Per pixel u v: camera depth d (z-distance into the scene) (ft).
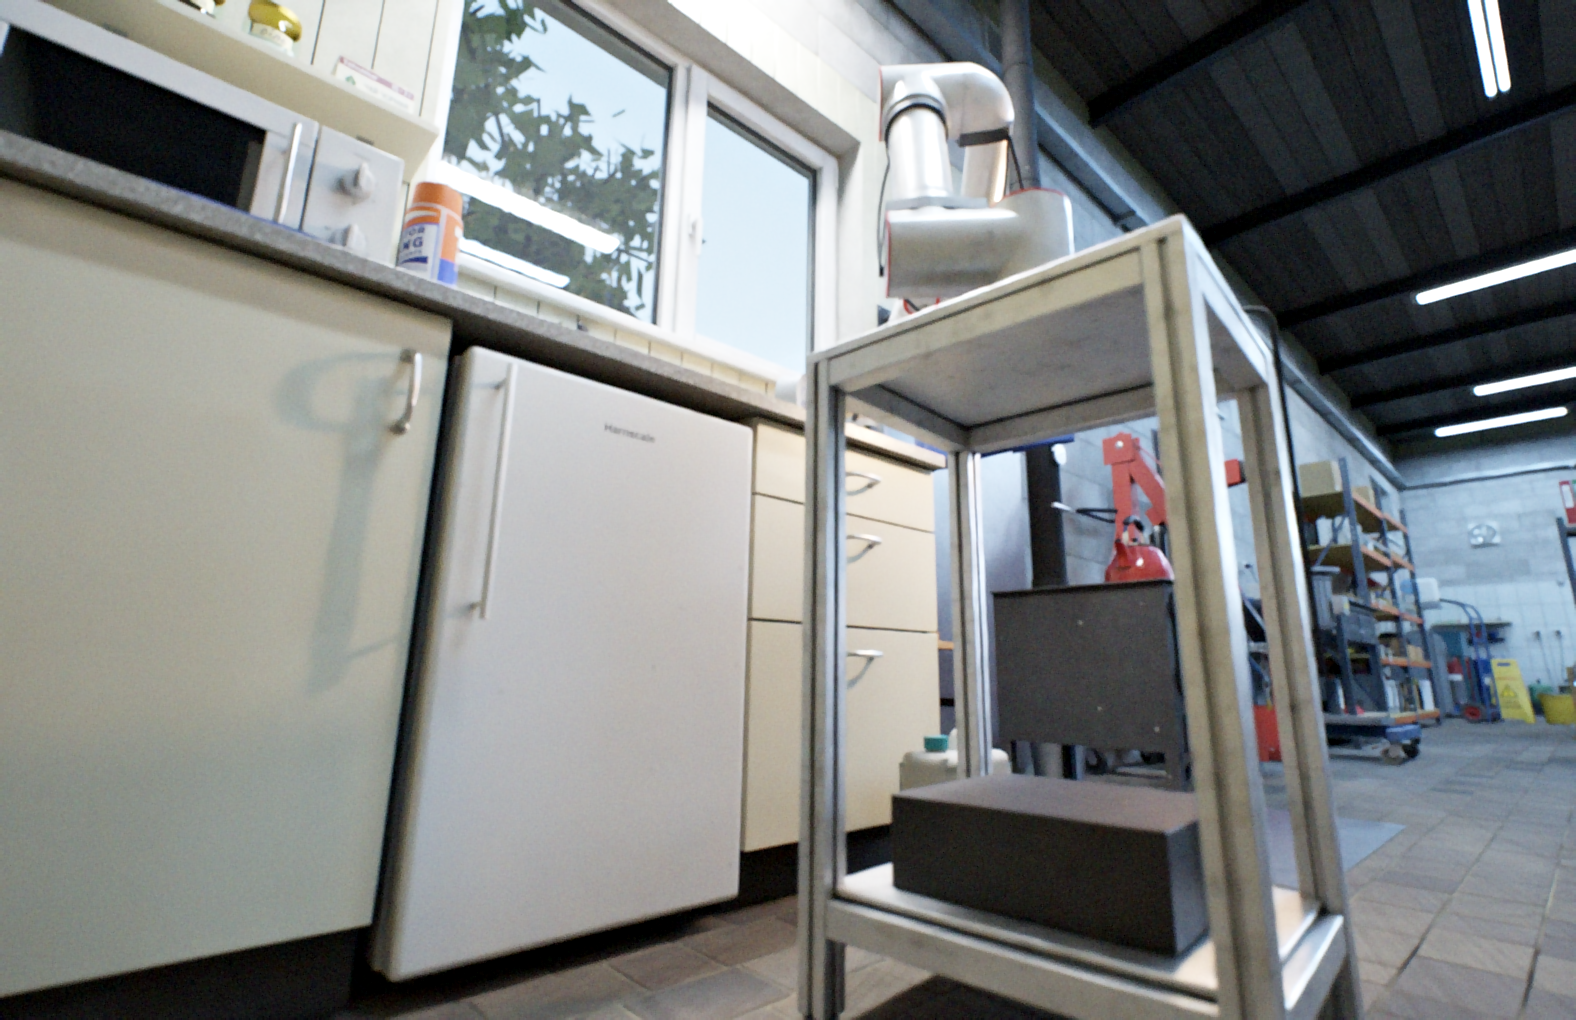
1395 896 4.408
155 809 2.363
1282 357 20.611
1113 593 6.604
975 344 2.719
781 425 4.577
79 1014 2.310
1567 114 13.781
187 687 2.463
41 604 2.260
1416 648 21.485
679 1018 2.743
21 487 2.270
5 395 2.278
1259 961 1.777
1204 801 1.914
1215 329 2.579
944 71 3.987
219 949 2.415
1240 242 18.752
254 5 4.178
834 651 2.936
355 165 3.543
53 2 3.721
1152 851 2.165
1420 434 33.179
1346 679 13.924
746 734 4.045
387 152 4.773
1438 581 32.728
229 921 2.443
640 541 3.688
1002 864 2.460
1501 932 3.800
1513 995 3.043
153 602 2.438
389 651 2.893
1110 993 1.988
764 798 4.035
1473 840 5.991
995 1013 2.816
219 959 2.553
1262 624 9.360
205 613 2.525
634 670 3.552
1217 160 15.795
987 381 3.379
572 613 3.381
